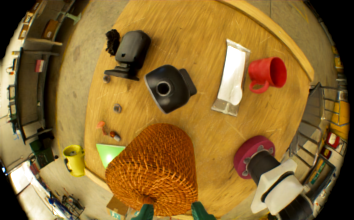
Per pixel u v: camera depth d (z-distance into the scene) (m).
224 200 0.395
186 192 0.150
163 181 0.149
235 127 0.312
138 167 0.148
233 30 0.242
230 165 0.345
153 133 0.247
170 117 0.329
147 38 0.248
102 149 0.383
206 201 0.405
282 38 0.192
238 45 0.249
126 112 0.343
